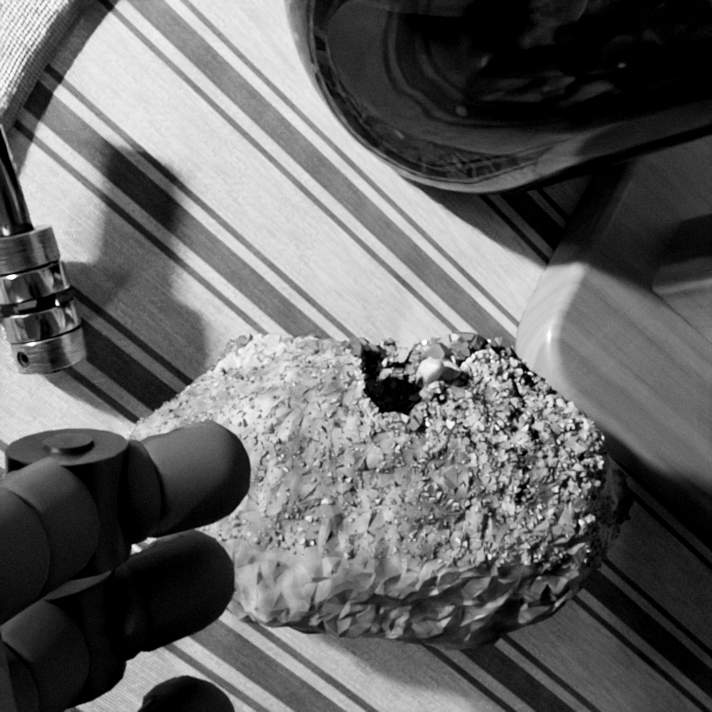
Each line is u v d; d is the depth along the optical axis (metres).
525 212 0.268
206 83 0.229
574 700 0.267
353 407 0.185
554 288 0.259
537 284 0.269
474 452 0.185
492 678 0.255
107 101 0.218
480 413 0.186
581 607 0.270
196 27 0.228
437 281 0.254
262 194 0.233
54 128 0.213
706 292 0.256
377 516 0.184
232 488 0.120
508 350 0.205
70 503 0.106
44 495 0.104
